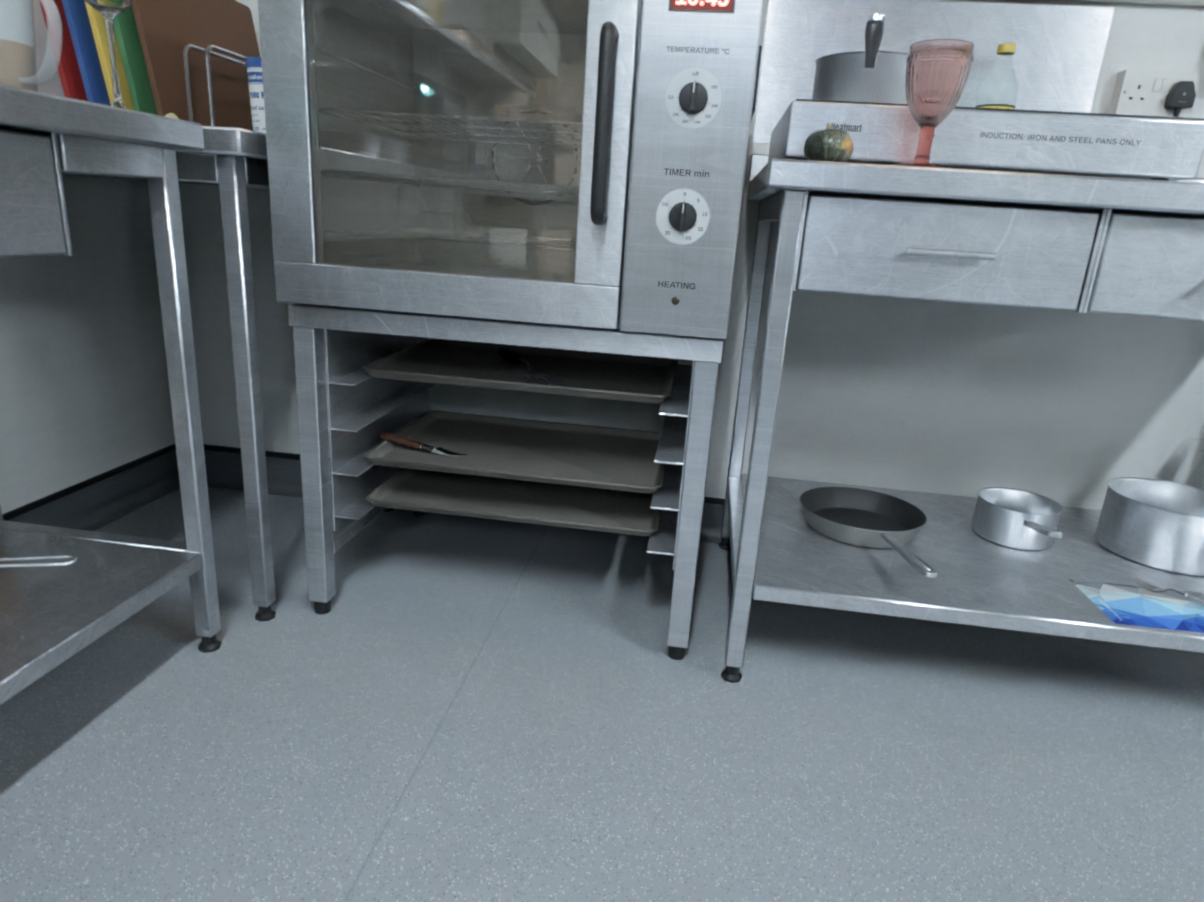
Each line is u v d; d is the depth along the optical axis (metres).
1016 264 1.142
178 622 1.478
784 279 1.190
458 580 1.717
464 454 1.629
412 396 1.735
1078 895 0.992
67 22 1.472
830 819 1.092
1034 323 1.782
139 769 1.100
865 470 1.933
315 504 1.463
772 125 1.734
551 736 1.226
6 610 1.111
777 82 1.708
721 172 1.167
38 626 1.077
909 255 1.158
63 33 1.462
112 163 1.045
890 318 1.821
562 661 1.433
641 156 1.176
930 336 1.820
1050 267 1.137
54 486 1.754
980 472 1.897
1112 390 1.801
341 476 1.524
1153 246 1.111
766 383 1.240
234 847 0.980
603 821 1.061
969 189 1.094
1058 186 1.078
